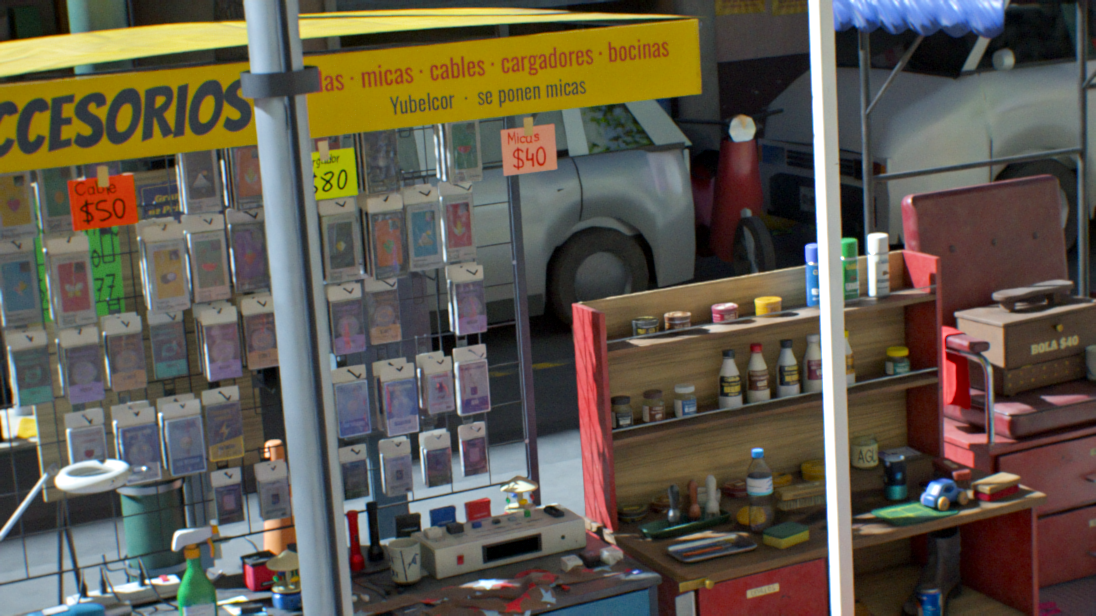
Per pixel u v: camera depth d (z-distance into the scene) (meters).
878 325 5.001
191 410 4.193
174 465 4.186
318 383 1.582
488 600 4.033
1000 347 5.184
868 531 4.459
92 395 4.073
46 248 4.023
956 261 5.416
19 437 5.953
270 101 1.543
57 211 4.015
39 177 3.988
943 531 4.924
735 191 10.640
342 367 4.433
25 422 6.075
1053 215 5.557
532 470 4.712
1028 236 5.521
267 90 1.525
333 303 4.317
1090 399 5.164
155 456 4.164
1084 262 5.696
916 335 4.995
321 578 1.626
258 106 1.551
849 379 4.868
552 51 3.534
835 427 2.713
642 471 4.757
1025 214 5.514
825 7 2.594
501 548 4.320
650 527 4.552
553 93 3.548
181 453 4.188
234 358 4.198
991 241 5.463
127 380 4.138
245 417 4.462
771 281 4.834
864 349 4.994
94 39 3.938
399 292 4.940
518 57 3.506
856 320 4.968
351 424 4.405
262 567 4.258
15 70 3.240
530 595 4.043
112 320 4.109
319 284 1.587
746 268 10.852
